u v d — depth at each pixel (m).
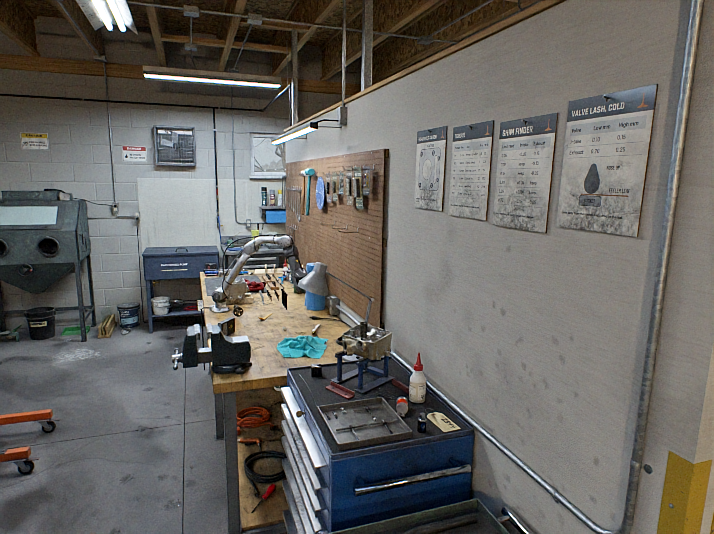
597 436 1.034
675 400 0.861
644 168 0.892
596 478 1.042
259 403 3.277
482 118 1.381
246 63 5.611
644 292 0.910
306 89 5.853
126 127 5.323
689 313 0.829
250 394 3.411
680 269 0.840
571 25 1.050
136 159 5.407
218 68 5.344
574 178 1.054
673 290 0.855
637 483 0.934
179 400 3.688
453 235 1.565
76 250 4.779
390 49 5.406
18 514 2.421
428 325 1.763
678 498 0.861
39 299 5.338
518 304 1.266
